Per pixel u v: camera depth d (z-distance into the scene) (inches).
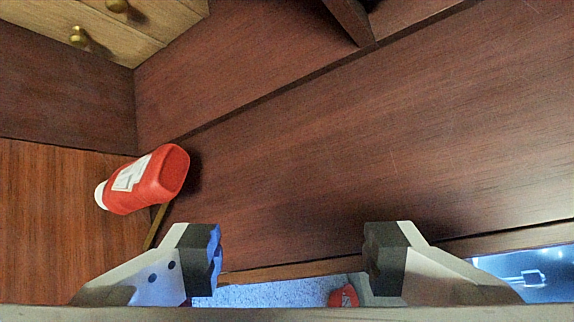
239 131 18.85
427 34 13.60
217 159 19.57
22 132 17.01
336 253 14.75
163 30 20.93
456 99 12.71
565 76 10.85
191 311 2.23
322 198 15.45
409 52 13.94
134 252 20.55
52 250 16.68
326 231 15.14
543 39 11.31
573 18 10.87
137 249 20.78
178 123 20.80
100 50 21.62
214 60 19.61
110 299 2.72
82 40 18.96
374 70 14.74
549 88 11.07
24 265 15.46
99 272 18.38
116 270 3.13
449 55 13.03
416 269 3.40
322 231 15.26
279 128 17.30
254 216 17.55
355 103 15.07
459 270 3.00
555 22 11.16
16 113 17.00
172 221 21.20
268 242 16.86
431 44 13.47
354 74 15.26
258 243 17.20
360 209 14.37
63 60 20.05
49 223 16.92
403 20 13.47
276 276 16.45
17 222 15.72
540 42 11.35
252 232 17.50
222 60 19.22
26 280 15.35
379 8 14.12
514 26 11.86
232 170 18.80
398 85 14.05
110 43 21.14
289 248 16.13
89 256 18.17
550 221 10.67
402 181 13.51
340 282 111.41
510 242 11.28
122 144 22.02
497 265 106.44
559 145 10.75
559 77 10.94
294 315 2.17
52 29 18.95
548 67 11.15
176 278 3.58
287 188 16.60
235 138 18.96
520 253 101.72
